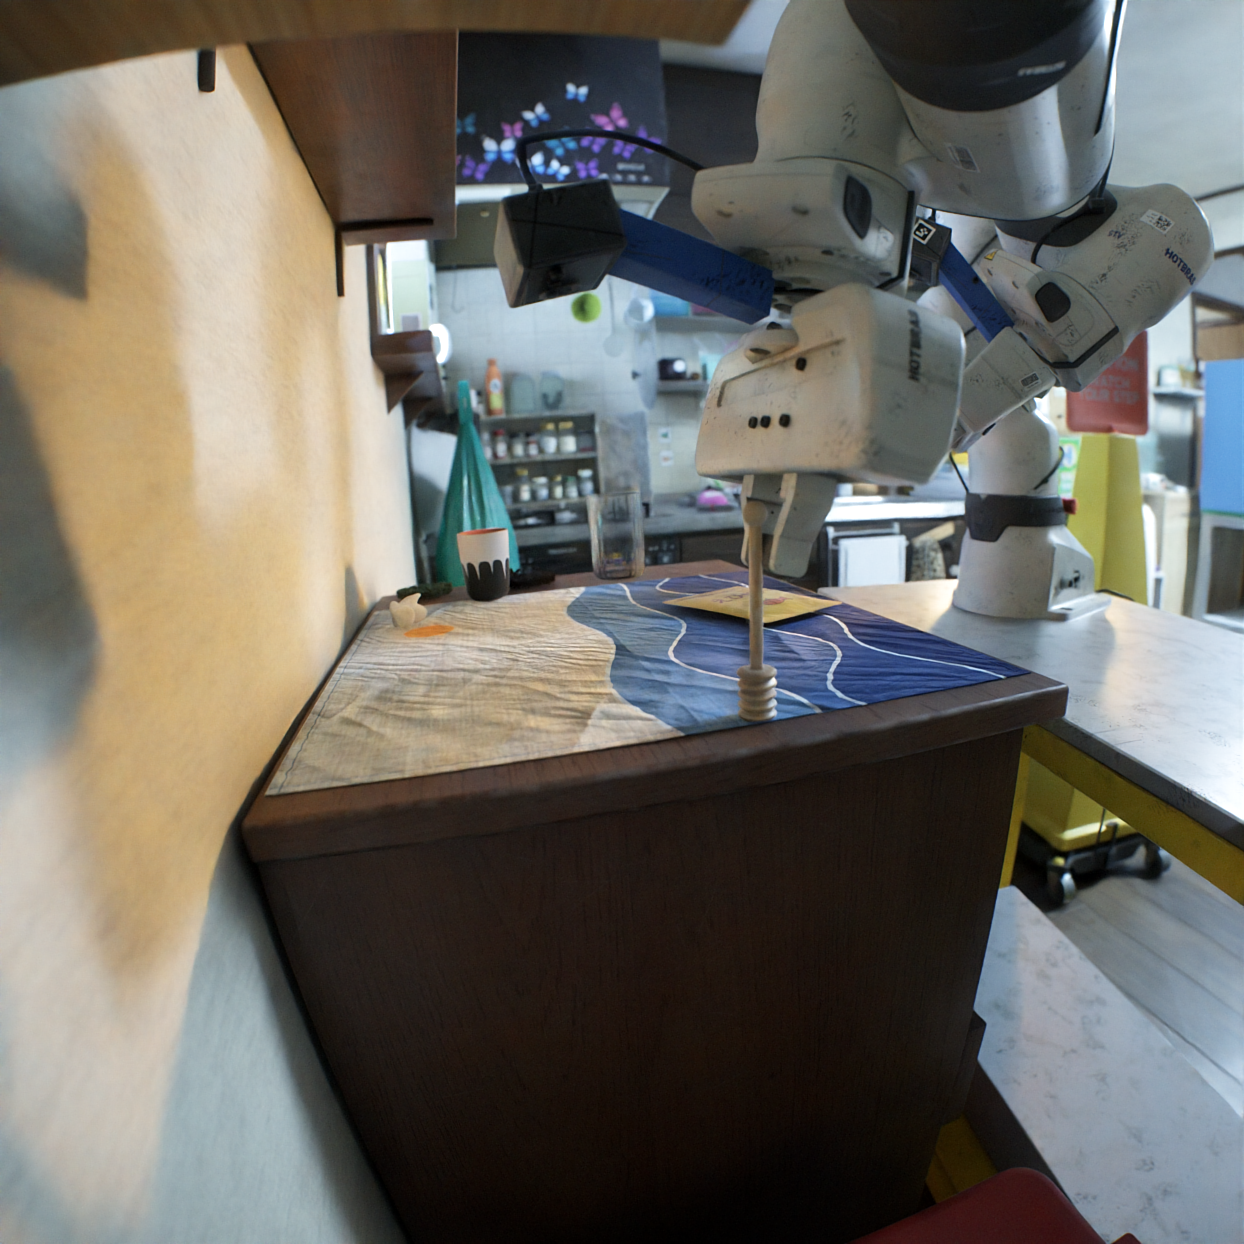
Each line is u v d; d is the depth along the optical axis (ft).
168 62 0.675
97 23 0.314
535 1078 1.141
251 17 0.361
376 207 1.969
